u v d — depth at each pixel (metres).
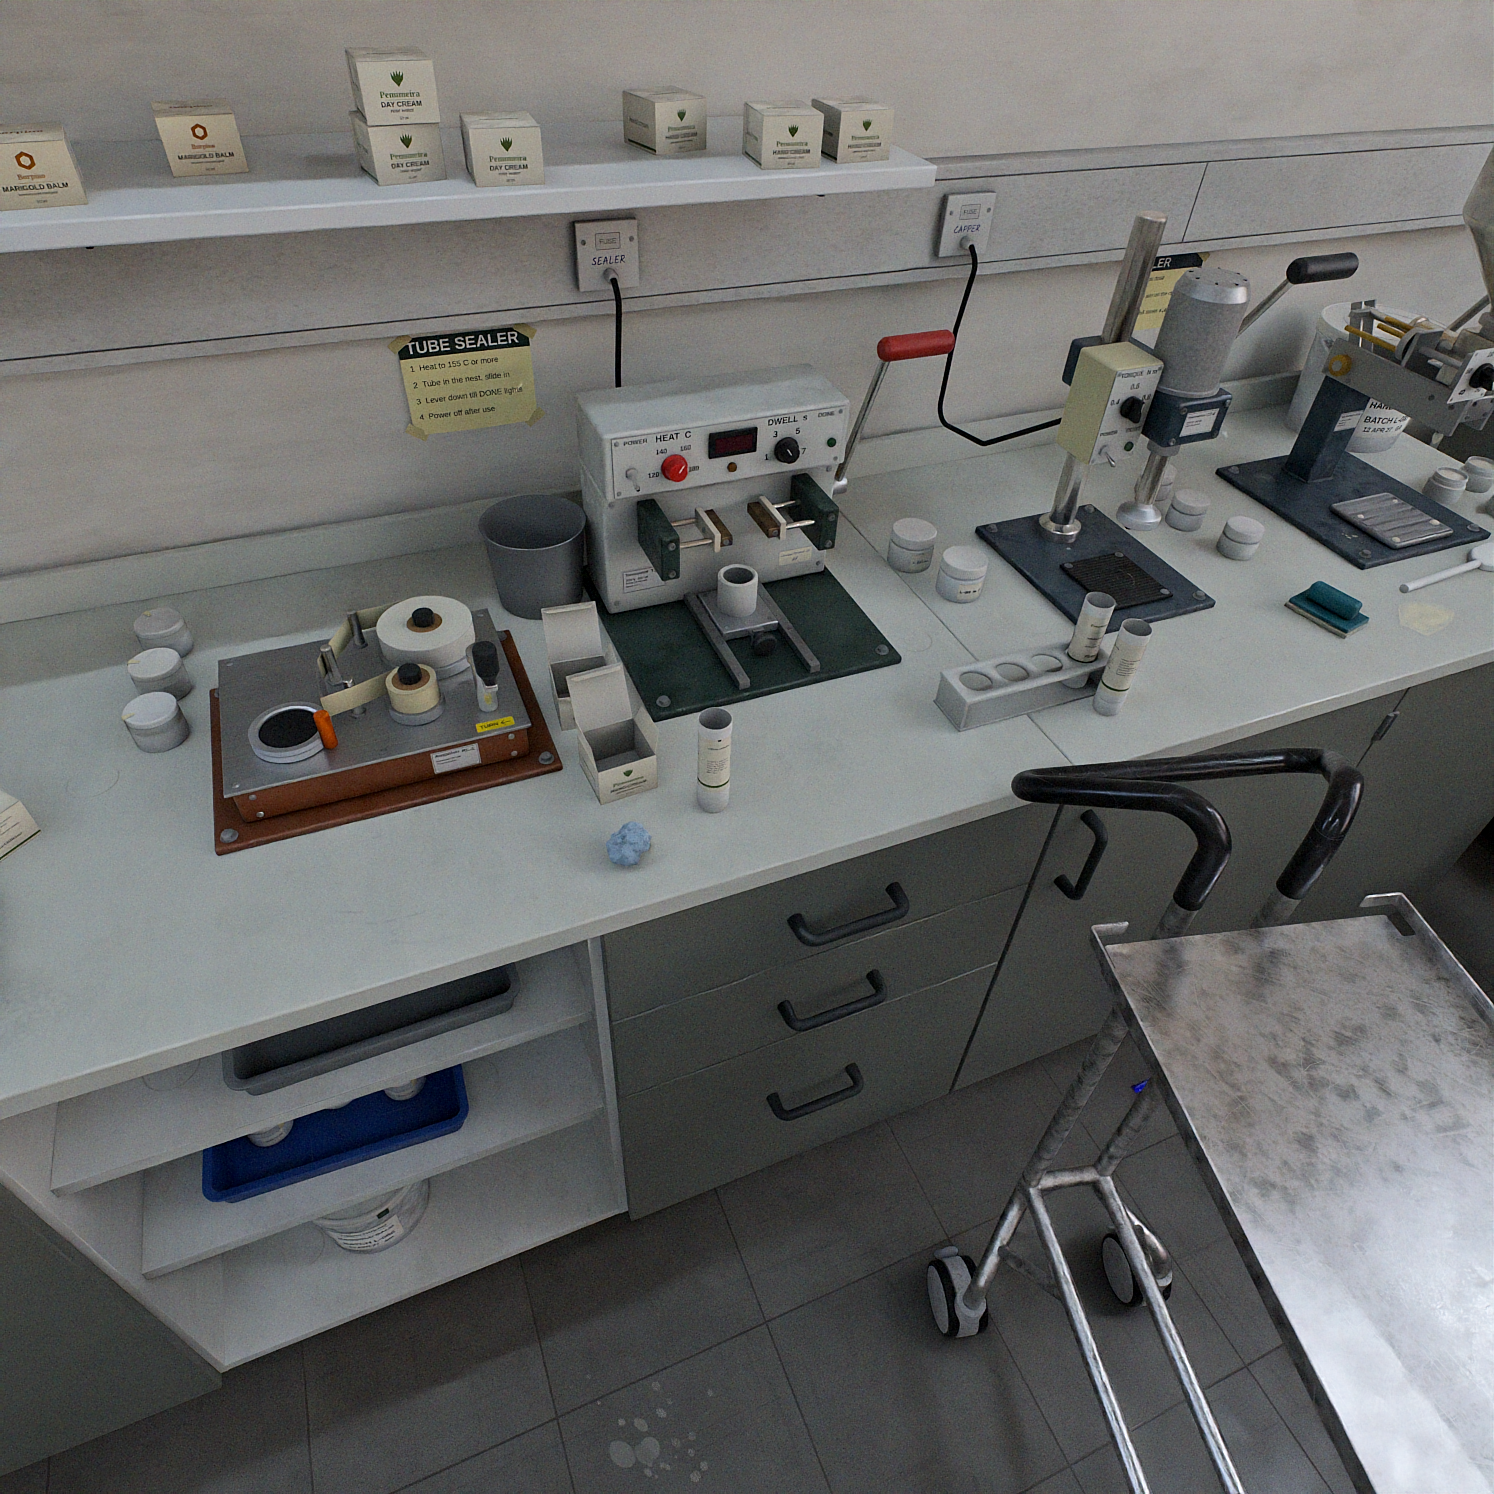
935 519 1.537
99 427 1.177
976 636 1.316
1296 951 0.949
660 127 1.043
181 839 1.003
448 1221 1.482
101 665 1.197
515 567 1.237
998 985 1.462
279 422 1.252
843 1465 1.378
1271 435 1.812
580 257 1.209
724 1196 1.641
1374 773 1.492
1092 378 1.187
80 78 0.970
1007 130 1.375
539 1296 1.519
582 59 1.124
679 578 1.300
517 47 1.093
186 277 1.074
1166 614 1.354
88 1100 1.044
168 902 0.945
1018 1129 1.748
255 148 1.012
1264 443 1.786
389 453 1.333
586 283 1.232
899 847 1.101
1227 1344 1.510
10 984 0.874
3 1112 0.809
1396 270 1.849
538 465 1.429
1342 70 1.522
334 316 1.157
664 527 1.153
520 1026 1.129
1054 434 1.734
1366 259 1.801
